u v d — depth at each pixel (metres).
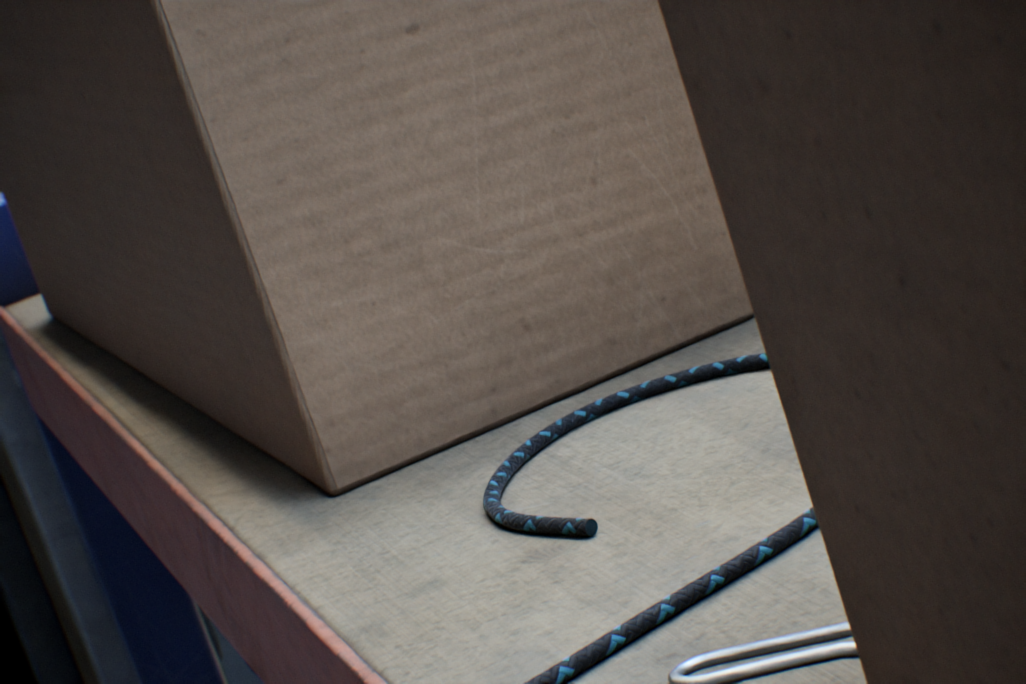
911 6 0.267
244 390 0.732
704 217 0.705
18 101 0.926
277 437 0.713
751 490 0.572
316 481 0.686
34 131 0.919
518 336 0.689
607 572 0.549
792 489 0.563
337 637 0.561
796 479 0.569
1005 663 0.313
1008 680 0.315
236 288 0.683
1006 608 0.306
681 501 0.580
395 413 0.678
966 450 0.299
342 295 0.668
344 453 0.674
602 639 0.499
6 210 1.161
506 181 0.681
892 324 0.305
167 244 0.755
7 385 1.388
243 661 3.041
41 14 0.802
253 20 0.648
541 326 0.691
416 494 0.654
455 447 0.686
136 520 0.893
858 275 0.309
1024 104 0.252
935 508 0.315
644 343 0.703
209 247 0.695
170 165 0.701
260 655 0.691
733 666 0.476
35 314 1.119
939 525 0.316
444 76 0.670
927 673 0.340
